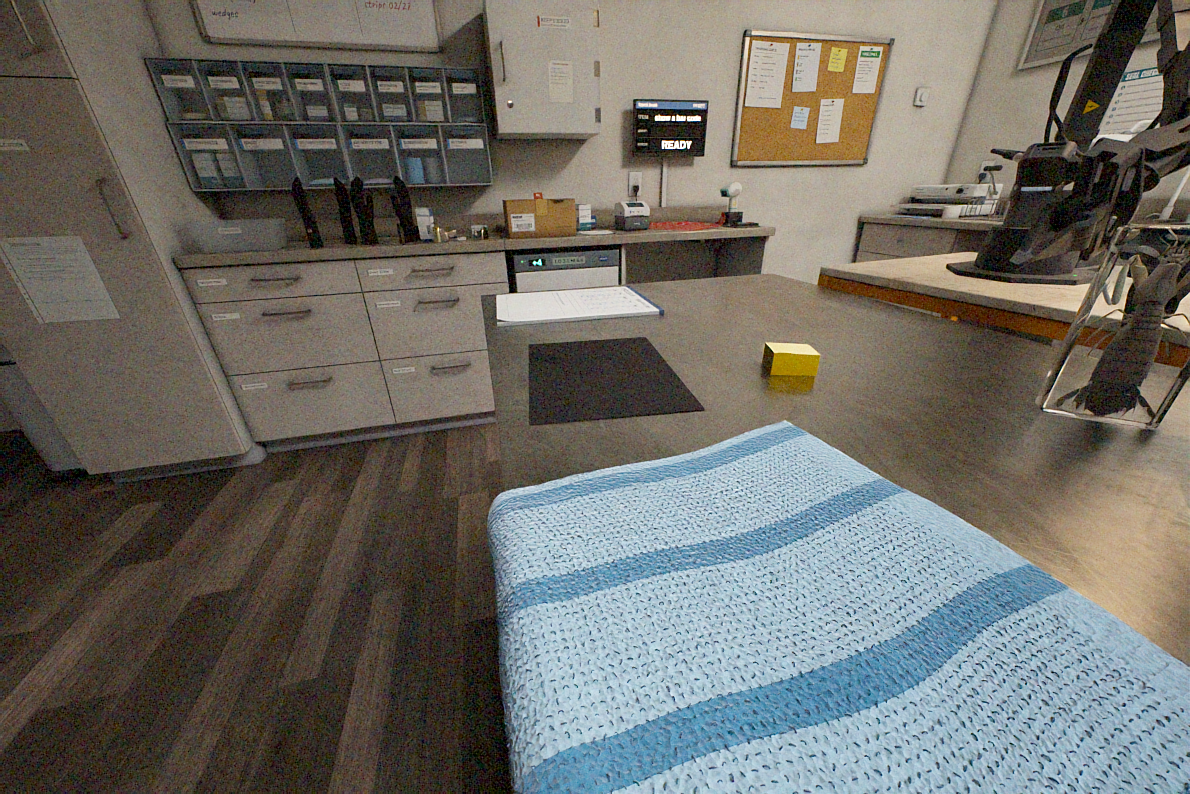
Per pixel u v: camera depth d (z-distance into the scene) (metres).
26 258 1.435
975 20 2.448
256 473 1.923
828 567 0.238
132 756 0.952
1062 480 0.309
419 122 1.879
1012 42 2.393
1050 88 2.267
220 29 1.718
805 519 0.274
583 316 0.717
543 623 0.207
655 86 2.189
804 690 0.179
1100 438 0.358
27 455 2.107
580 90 1.907
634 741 0.166
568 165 2.242
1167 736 0.163
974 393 0.439
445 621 1.235
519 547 0.251
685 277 2.665
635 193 2.357
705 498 0.295
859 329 0.641
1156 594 0.223
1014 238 0.755
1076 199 0.499
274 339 1.808
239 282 1.693
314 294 1.775
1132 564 0.241
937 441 0.359
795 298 0.826
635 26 2.063
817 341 0.596
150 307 1.578
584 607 0.219
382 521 1.620
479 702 1.036
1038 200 0.745
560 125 1.944
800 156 2.512
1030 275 0.748
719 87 2.265
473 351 2.041
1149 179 0.485
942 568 0.235
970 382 0.463
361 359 1.929
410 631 1.209
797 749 0.162
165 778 0.914
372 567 1.421
